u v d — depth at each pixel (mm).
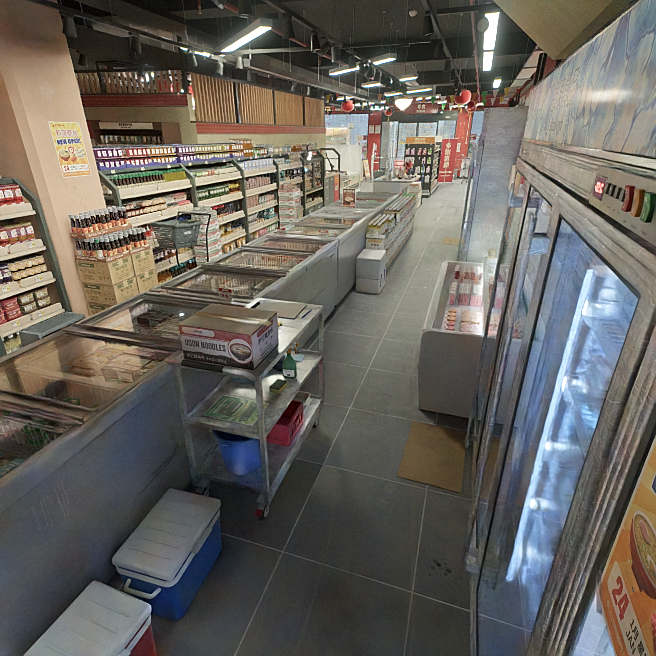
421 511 2264
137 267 4042
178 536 1783
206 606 1825
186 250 5499
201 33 5239
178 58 6425
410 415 3026
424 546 2076
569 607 585
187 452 2178
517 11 1881
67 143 3640
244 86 7302
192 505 1928
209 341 1882
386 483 2442
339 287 4783
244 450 2135
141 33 3902
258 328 1859
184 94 6009
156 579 1667
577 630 561
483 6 3124
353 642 1697
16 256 3420
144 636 1536
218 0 2415
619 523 480
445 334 2793
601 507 511
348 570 1964
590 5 1271
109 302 3892
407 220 7443
